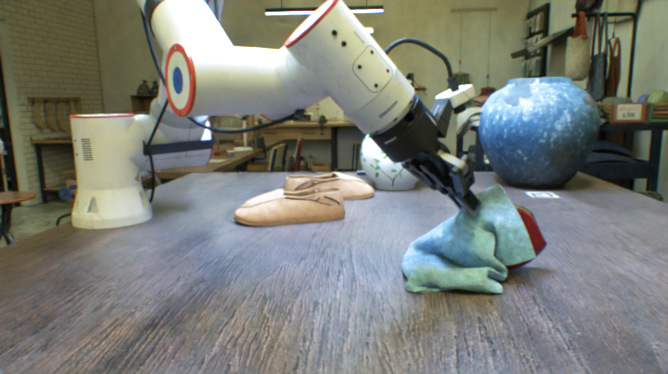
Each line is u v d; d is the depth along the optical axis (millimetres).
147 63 6981
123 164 952
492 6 6548
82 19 6654
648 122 2626
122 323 532
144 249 800
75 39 6492
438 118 604
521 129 1199
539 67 5979
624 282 629
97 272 694
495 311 549
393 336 494
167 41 571
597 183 1346
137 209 972
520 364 439
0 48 5338
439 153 578
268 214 933
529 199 1148
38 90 5774
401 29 6675
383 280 648
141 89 6781
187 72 519
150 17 598
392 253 760
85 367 444
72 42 6432
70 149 6379
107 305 580
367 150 1271
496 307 559
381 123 553
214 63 528
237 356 460
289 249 788
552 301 573
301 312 553
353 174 1571
